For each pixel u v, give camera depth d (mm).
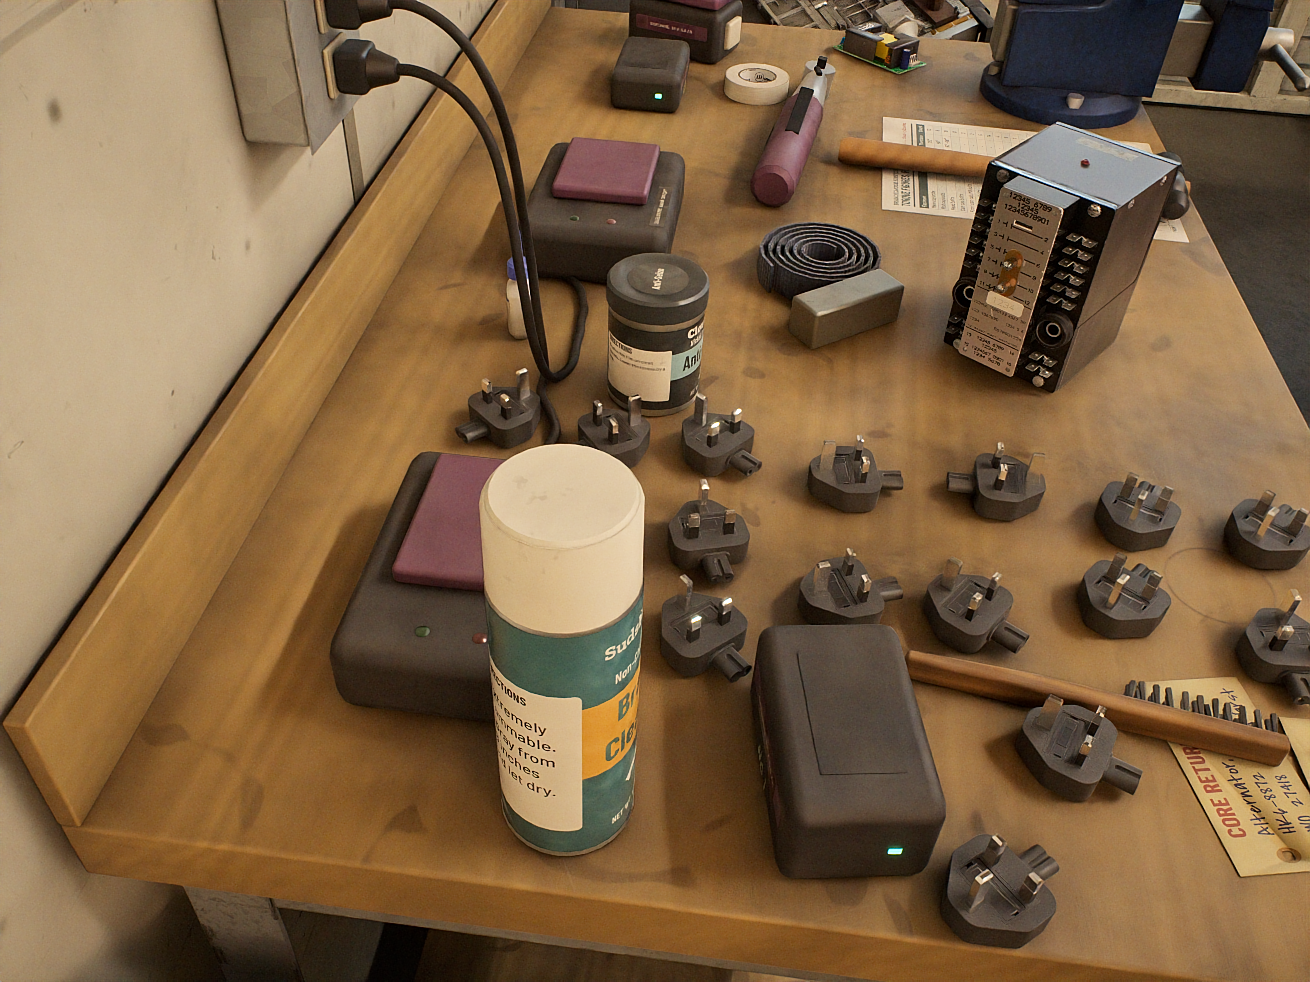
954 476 744
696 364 788
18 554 504
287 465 745
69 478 536
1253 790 582
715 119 1190
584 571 412
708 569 670
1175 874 545
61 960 576
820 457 744
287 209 751
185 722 588
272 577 668
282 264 753
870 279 889
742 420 801
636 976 1139
